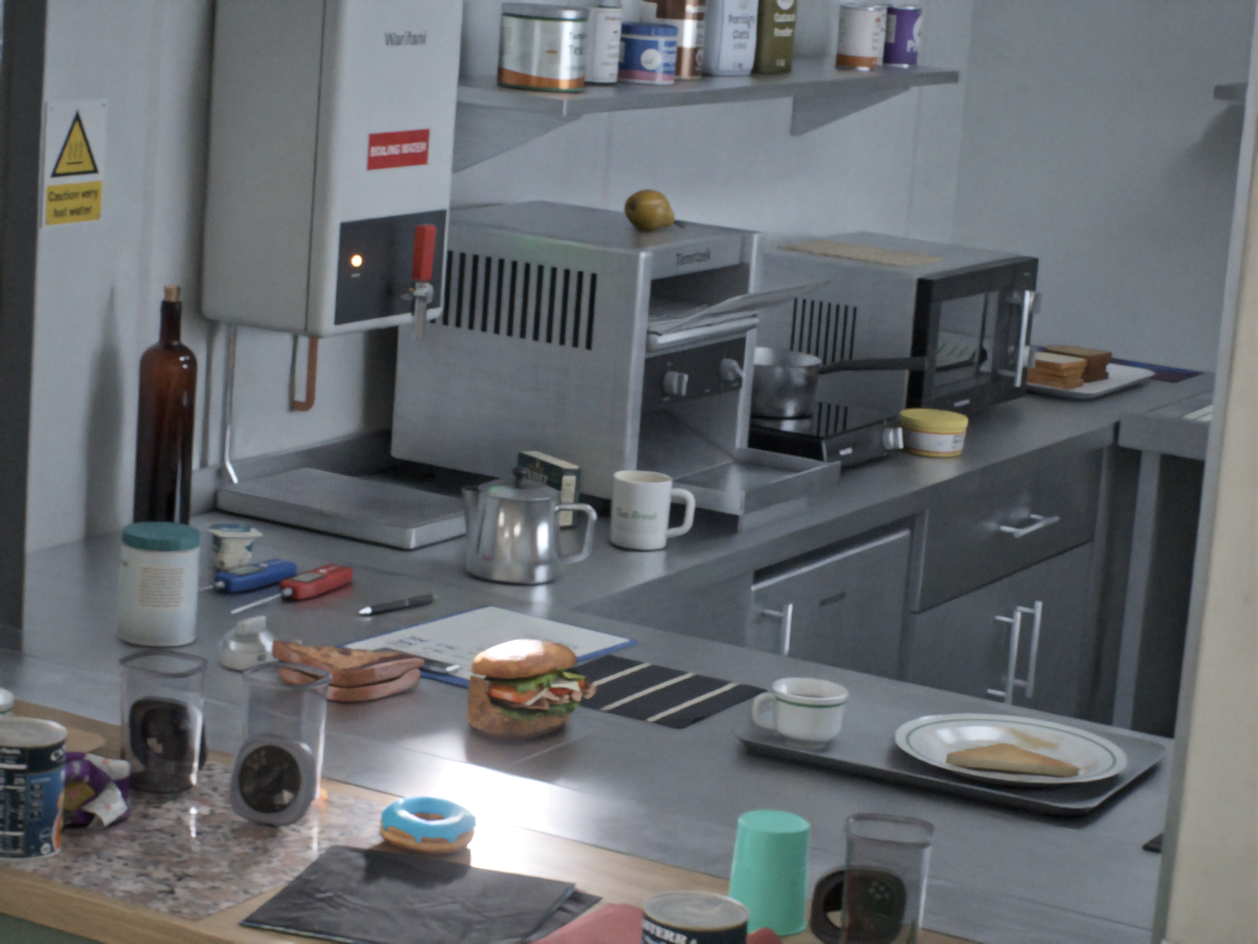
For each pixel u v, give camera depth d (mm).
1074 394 5919
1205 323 6377
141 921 2884
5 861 2990
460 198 4963
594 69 4911
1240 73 6271
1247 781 2847
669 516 4685
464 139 4885
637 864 3127
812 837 3252
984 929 3012
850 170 6155
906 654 5172
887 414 5269
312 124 4274
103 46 4153
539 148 5143
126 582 3765
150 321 4336
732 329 4779
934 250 5760
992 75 6527
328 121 4262
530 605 4103
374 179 4353
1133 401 5968
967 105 6563
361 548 4340
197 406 4460
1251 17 6244
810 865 3160
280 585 4041
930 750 3545
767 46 5401
